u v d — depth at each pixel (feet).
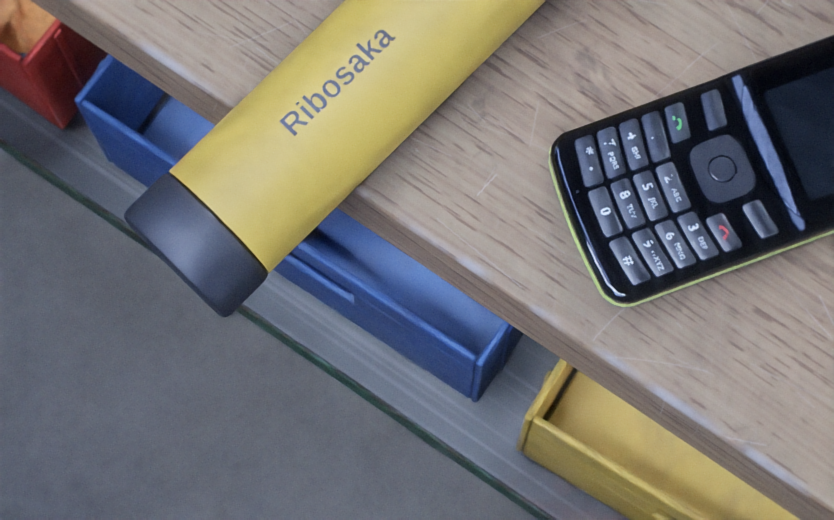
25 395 4.900
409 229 1.875
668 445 4.140
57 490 4.843
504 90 1.898
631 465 4.131
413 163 1.882
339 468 4.848
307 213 1.772
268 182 1.744
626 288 1.800
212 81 1.904
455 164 1.881
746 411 1.822
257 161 1.744
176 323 4.939
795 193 1.817
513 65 1.904
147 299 4.954
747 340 1.838
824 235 1.830
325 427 4.873
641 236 1.809
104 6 1.923
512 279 1.854
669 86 1.897
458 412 4.201
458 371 3.947
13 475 4.853
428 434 4.205
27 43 4.325
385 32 1.760
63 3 1.958
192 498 4.835
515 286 1.853
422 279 4.230
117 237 4.993
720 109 1.838
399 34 1.763
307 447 4.861
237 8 1.921
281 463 4.853
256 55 1.910
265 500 4.832
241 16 1.919
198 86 1.909
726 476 4.123
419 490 4.833
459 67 1.794
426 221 1.868
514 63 1.905
